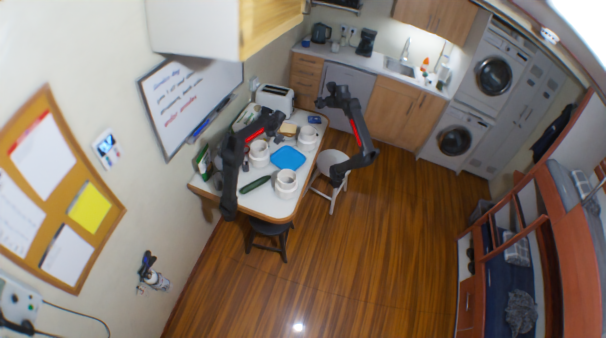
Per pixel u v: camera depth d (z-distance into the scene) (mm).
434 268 1752
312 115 1719
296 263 1698
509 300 1066
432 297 1566
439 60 2255
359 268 1722
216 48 581
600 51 121
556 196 820
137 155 746
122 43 496
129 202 749
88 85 432
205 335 1213
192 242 1395
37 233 301
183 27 547
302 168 1369
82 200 491
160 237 1016
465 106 1966
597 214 618
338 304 1511
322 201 2112
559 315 692
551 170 927
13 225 210
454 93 1920
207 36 557
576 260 505
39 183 312
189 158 1137
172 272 1188
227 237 1756
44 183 331
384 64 2225
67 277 406
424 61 2243
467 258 1749
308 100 2620
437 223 2080
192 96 975
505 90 1632
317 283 1609
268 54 1693
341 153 1909
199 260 1544
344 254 1793
